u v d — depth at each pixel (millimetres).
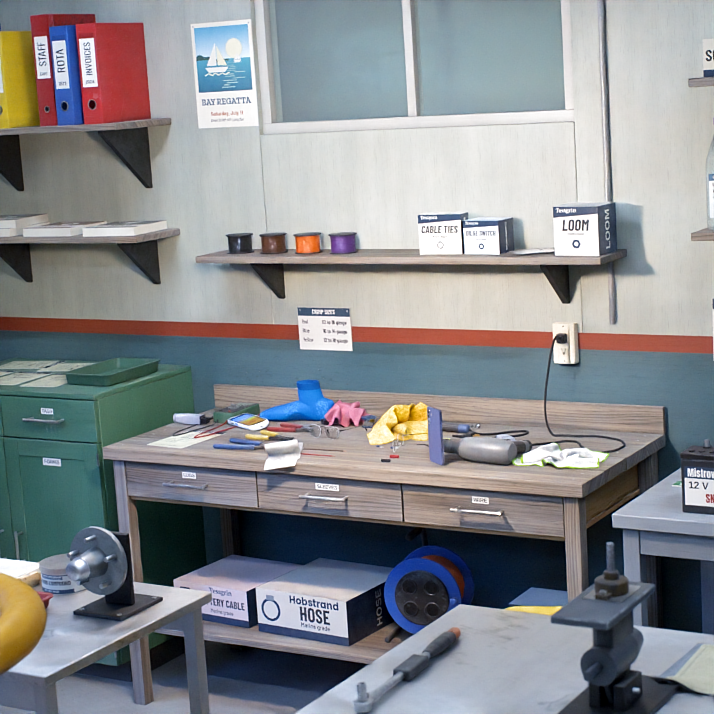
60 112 5449
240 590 5196
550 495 4405
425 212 5155
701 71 4634
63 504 5430
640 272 4829
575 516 4399
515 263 4806
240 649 5744
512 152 4969
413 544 5388
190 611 3903
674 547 4231
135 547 5224
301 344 5472
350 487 4750
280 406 5386
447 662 3063
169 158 5618
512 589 5230
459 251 4967
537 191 4950
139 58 5551
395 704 2877
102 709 5286
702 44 4619
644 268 4820
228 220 5538
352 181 5269
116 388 5381
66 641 3684
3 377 5709
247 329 5576
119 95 5447
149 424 5533
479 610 3342
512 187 4989
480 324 5125
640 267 4826
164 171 5638
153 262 5690
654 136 4736
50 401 5381
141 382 5490
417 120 5136
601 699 2774
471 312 5133
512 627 3230
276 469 4846
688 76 4655
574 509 4397
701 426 4815
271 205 5441
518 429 5048
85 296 5910
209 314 5646
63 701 5377
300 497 4800
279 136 5379
